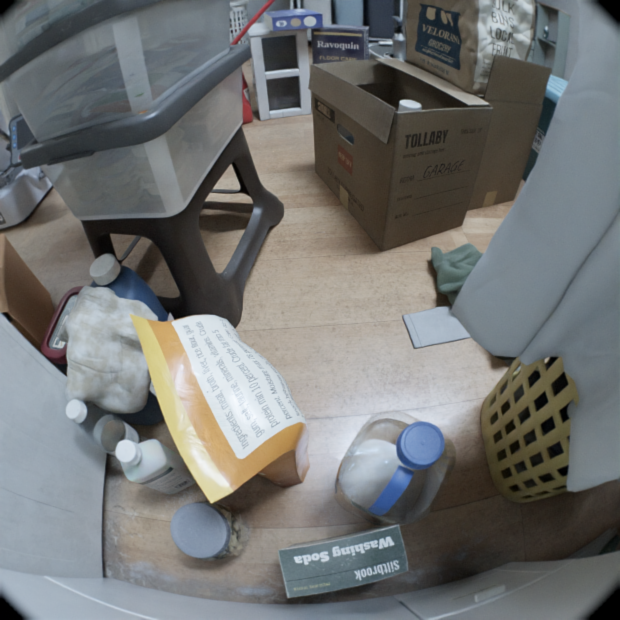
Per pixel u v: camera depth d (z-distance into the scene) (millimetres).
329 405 620
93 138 346
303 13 983
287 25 977
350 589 417
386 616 274
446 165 694
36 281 748
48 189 1164
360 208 858
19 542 233
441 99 741
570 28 1394
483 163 799
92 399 452
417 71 729
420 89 795
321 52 1125
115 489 521
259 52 1090
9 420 304
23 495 284
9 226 1090
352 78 831
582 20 84
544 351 209
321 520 496
